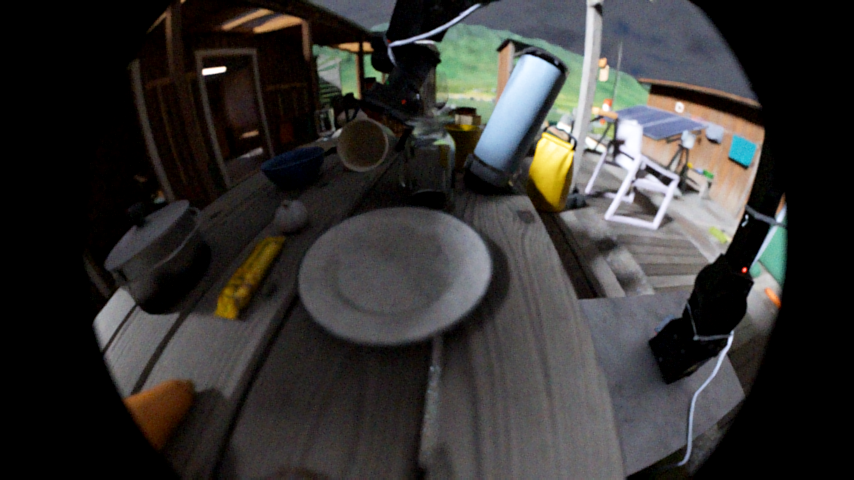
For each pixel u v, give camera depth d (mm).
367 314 173
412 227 283
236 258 243
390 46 259
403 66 285
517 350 161
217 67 2675
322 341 165
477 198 370
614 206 1669
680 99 3175
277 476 69
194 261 194
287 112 3517
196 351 130
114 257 97
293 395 124
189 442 64
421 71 295
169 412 63
